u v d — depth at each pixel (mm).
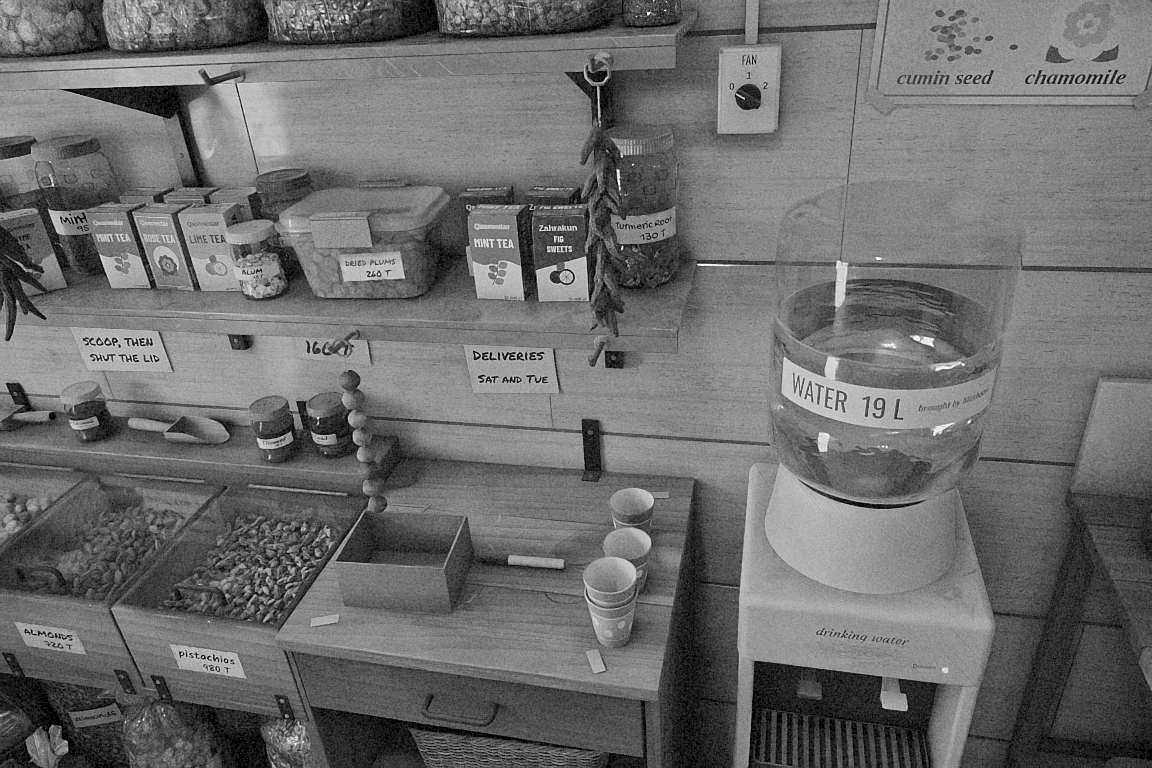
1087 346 1206
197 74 1036
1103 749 1555
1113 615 1422
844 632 1061
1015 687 1548
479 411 1509
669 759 1279
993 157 1111
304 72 1003
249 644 1247
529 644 1158
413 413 1546
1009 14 1024
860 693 1259
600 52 914
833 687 1265
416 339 1158
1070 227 1132
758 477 1295
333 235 1140
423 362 1484
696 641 1672
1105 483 1284
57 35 1105
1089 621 1439
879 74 1089
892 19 1055
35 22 1090
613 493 1311
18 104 1407
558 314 1127
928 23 1048
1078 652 1476
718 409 1396
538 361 1425
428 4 1059
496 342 1131
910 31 1057
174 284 1300
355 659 1184
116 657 1343
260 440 1497
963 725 1098
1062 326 1200
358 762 1462
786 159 1172
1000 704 1576
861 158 1148
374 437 1579
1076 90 1048
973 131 1100
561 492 1463
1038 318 1202
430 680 1187
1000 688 1557
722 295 1293
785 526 1116
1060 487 1326
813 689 1138
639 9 948
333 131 1304
